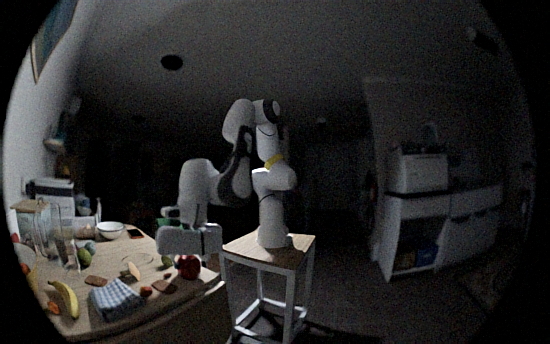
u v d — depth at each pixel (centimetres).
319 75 178.1
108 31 55.1
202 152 680.0
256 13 90.3
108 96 156.9
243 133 46.7
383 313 60.3
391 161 136.9
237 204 39.0
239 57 147.7
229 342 53.5
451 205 77.1
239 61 154.5
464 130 98.7
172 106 245.4
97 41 56.4
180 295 26.0
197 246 37.2
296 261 54.0
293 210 381.7
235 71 172.8
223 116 313.7
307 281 78.1
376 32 89.9
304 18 93.9
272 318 80.1
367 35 97.5
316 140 507.0
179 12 74.4
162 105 235.0
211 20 92.2
